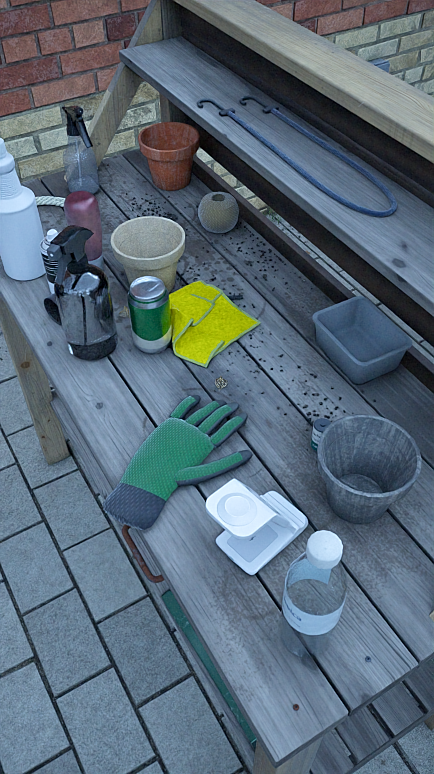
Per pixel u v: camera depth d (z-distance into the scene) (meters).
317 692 0.745
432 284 0.834
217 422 0.980
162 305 1.033
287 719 0.727
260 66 1.185
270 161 1.040
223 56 1.295
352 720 1.316
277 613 0.807
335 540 0.639
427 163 0.928
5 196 1.129
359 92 0.931
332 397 1.041
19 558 1.856
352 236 0.905
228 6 1.164
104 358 1.103
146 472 0.926
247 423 1.007
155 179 1.437
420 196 0.965
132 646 1.687
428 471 0.946
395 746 1.533
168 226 1.192
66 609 1.754
